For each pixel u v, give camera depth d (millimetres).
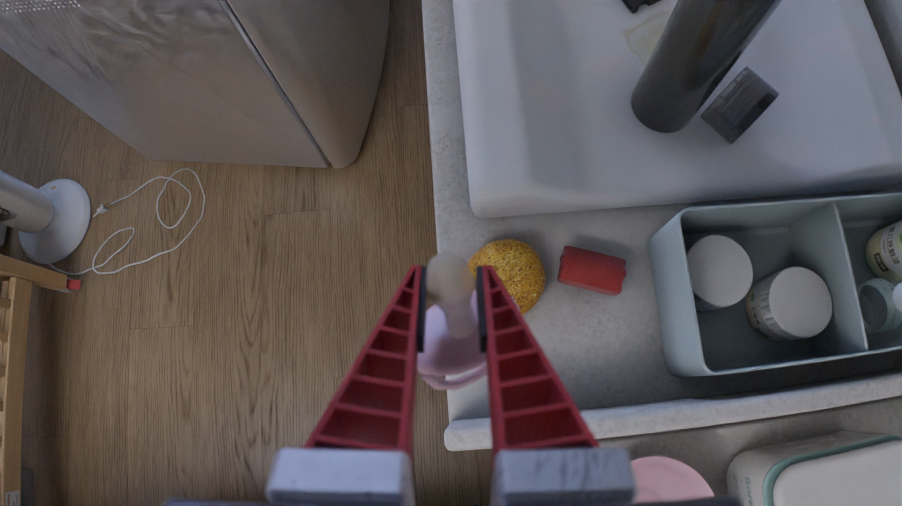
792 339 445
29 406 1345
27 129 1575
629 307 485
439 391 1324
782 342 466
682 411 380
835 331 426
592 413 399
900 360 459
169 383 1351
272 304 1395
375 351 136
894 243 436
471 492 1259
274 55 933
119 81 1038
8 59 1658
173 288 1417
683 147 493
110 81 1038
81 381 1359
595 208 494
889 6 498
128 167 1518
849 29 473
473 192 454
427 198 1454
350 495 98
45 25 842
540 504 99
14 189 1253
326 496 98
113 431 1322
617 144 496
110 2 785
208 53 929
